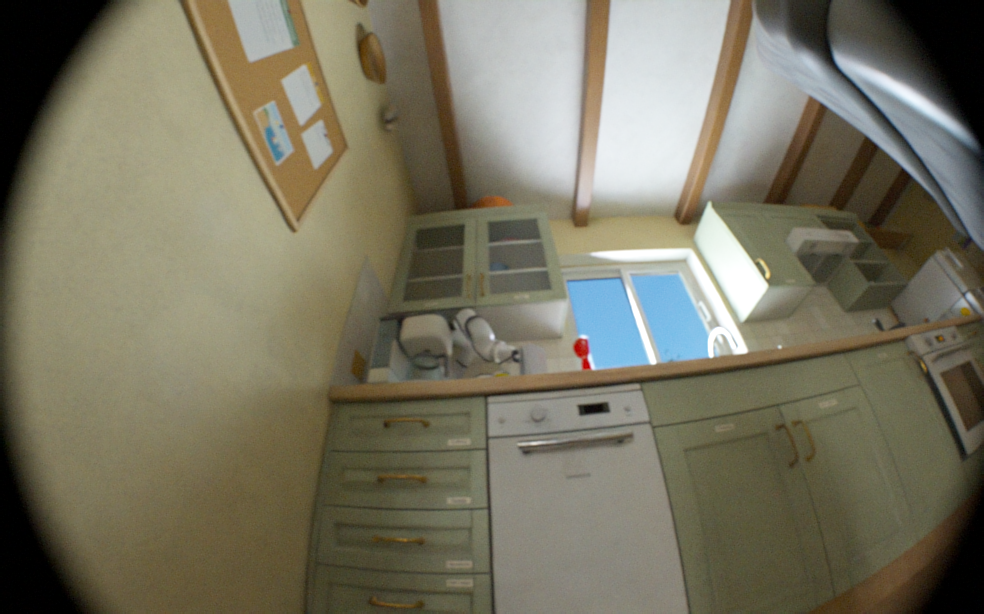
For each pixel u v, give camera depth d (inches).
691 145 73.52
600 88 59.82
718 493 28.32
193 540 15.02
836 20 2.44
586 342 39.78
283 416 28.21
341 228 43.16
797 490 26.74
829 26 2.63
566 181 83.24
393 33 51.83
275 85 25.52
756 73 55.68
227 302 22.20
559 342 67.61
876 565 19.12
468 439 34.23
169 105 14.34
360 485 31.79
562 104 66.55
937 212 61.90
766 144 70.66
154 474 13.54
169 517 13.74
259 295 26.27
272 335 27.87
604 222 91.46
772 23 3.81
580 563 25.72
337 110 40.42
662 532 26.50
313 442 32.64
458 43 54.92
